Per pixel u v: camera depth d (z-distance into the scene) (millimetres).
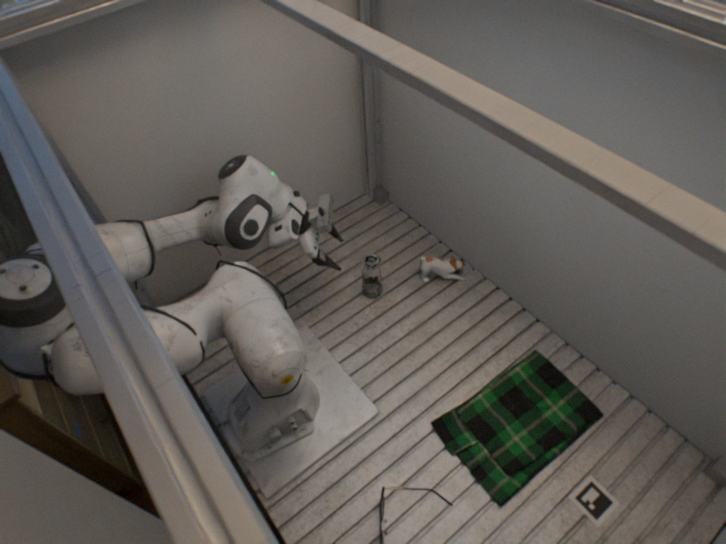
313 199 1385
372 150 1353
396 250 1356
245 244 910
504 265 1183
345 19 556
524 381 1071
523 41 810
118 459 1754
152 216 1084
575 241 951
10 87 539
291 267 1340
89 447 1536
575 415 1009
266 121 1119
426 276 1290
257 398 951
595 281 962
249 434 959
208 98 994
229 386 1102
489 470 961
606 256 906
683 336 854
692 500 904
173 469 258
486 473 957
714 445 923
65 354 619
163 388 286
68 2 713
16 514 464
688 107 651
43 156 447
